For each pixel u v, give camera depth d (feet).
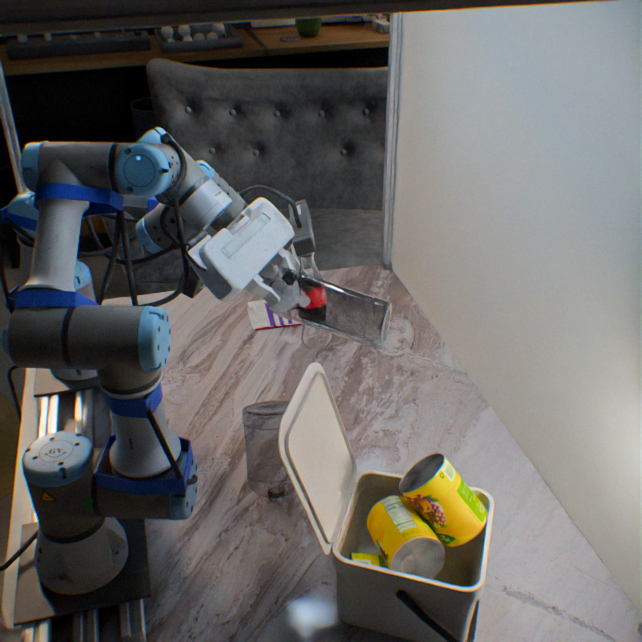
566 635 3.404
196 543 3.858
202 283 3.396
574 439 3.838
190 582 3.656
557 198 3.673
